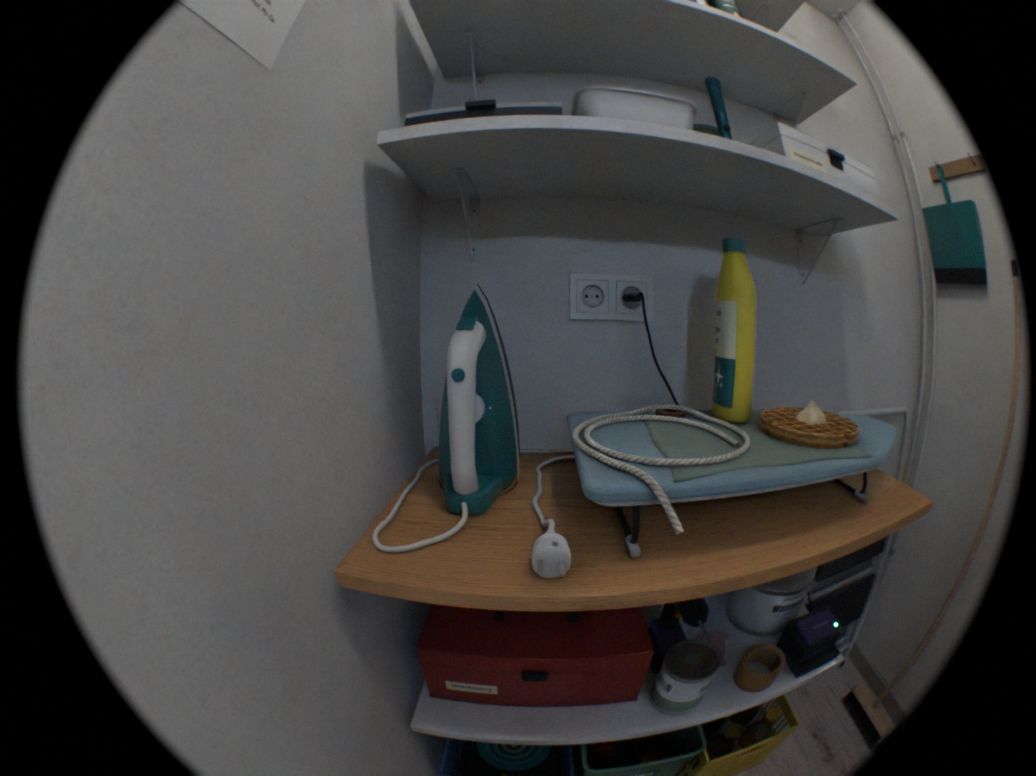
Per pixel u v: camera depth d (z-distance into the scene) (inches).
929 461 22.34
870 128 21.50
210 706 4.02
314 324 13.47
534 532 16.68
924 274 22.16
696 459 14.29
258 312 9.84
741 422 19.84
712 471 13.61
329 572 13.37
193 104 4.49
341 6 8.92
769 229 25.13
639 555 14.35
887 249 23.99
